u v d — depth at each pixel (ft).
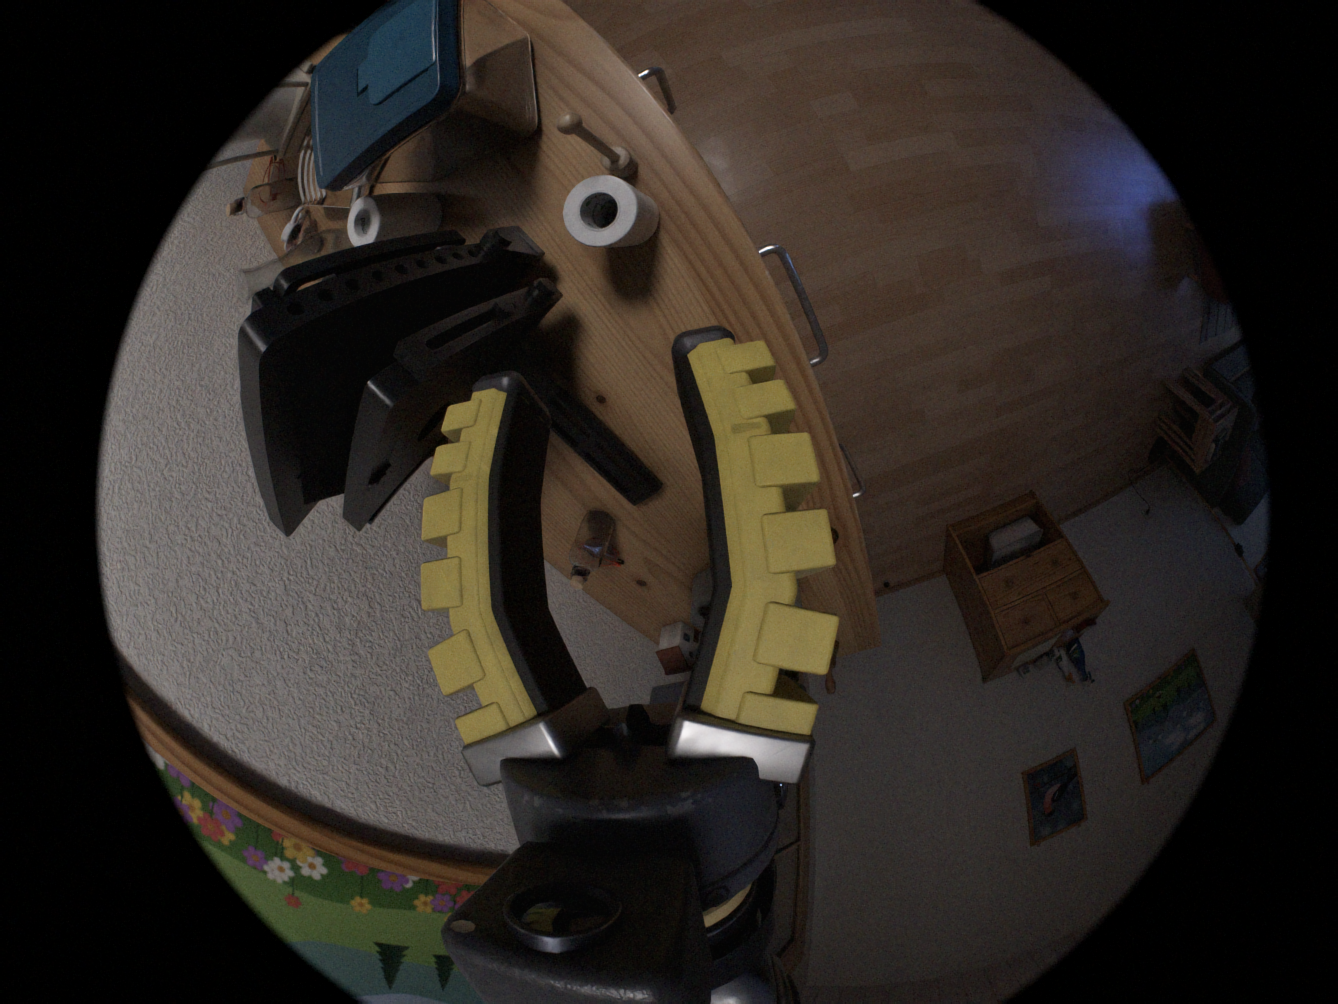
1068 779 1.772
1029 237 1.671
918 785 3.474
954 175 1.572
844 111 1.440
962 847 2.264
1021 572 3.519
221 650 0.273
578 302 0.772
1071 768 1.849
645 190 0.562
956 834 2.490
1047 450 3.500
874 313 2.908
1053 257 1.672
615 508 1.302
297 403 0.249
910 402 3.552
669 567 1.538
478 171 0.483
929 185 1.761
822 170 1.963
